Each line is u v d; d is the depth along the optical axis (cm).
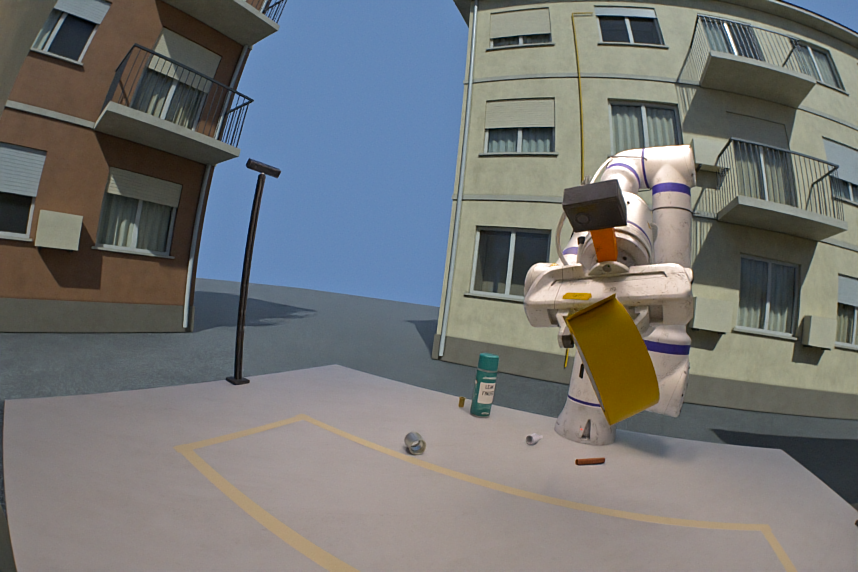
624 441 86.4
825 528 22.5
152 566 25.4
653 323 30.3
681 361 69.9
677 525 42.0
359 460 67.0
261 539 37.3
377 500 52.9
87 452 41.0
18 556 14.2
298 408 91.4
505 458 74.7
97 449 43.3
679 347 69.7
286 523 42.2
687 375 72.0
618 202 30.8
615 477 64.0
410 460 70.0
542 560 38.5
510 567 37.4
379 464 66.4
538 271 61.4
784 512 34.1
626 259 37.1
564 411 94.6
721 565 28.2
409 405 109.1
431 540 43.3
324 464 62.8
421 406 109.5
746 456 65.4
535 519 49.5
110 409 59.7
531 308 39.3
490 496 57.3
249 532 38.0
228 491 46.3
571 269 39.7
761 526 33.3
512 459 74.3
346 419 89.3
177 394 81.0
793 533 26.9
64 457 36.4
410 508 51.6
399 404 108.9
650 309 30.4
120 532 28.1
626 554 37.3
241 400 88.5
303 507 47.2
